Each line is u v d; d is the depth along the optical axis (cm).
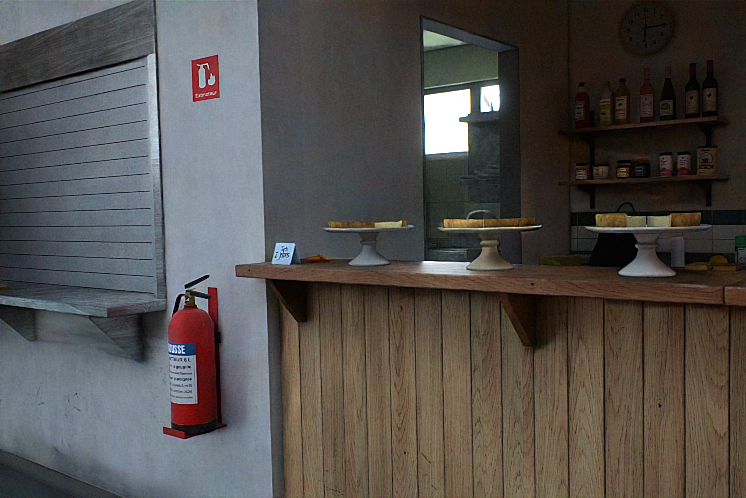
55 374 343.6
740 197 386.2
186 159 274.7
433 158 729.7
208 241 269.4
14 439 372.7
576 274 179.8
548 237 422.0
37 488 347.4
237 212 258.7
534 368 196.1
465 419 210.4
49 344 345.6
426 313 216.8
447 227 198.2
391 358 225.9
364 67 291.3
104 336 315.9
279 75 255.3
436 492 218.1
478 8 358.5
